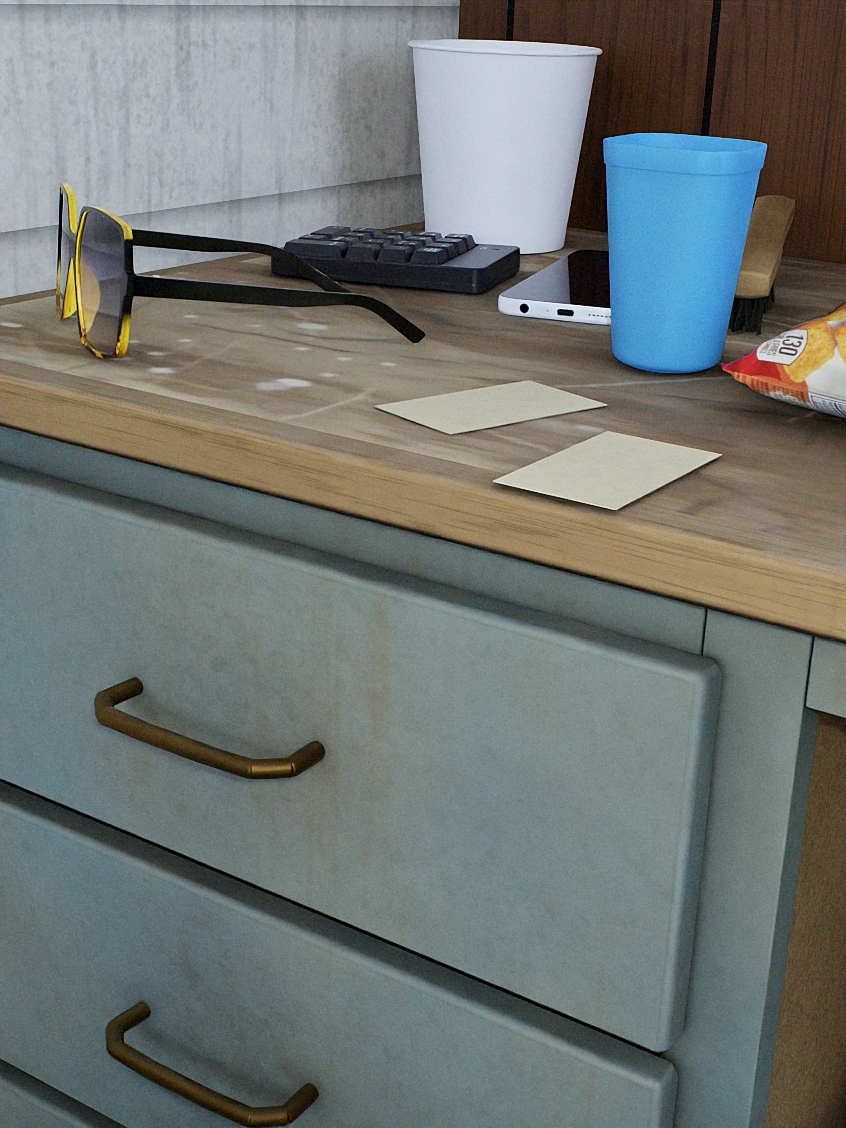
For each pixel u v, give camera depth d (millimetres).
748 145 732
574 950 594
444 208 1023
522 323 827
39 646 718
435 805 613
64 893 755
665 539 531
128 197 930
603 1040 612
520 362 745
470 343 778
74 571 692
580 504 550
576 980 597
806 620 509
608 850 574
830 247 1059
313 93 1048
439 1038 644
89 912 748
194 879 708
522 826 592
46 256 888
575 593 577
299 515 640
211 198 989
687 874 562
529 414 654
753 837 563
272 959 687
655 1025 582
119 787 713
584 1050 608
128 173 926
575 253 973
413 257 898
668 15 1078
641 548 535
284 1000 689
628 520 540
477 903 614
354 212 1113
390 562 621
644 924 573
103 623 690
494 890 608
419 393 684
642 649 553
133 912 730
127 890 728
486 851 605
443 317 833
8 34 833
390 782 623
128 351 735
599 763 566
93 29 880
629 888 573
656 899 568
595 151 1134
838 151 1039
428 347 767
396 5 1101
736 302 860
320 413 648
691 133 1091
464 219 1016
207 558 646
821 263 1038
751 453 618
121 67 903
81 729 717
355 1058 674
